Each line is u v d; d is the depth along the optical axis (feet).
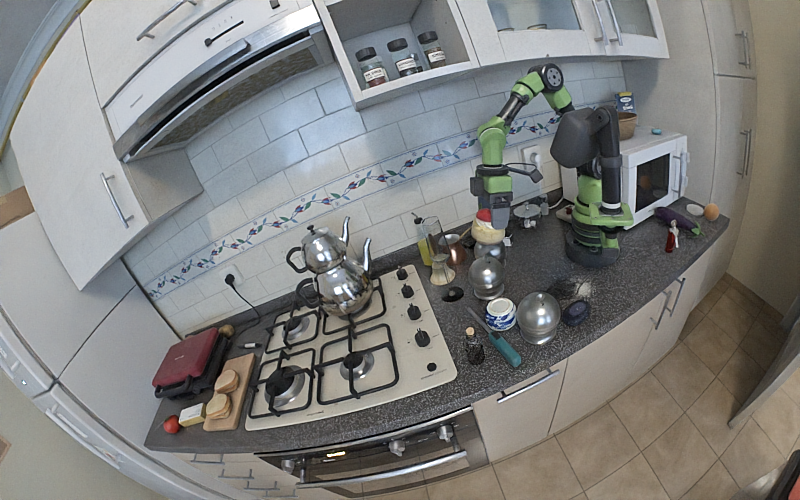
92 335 1.724
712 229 1.559
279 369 2.196
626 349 2.164
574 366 1.986
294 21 1.178
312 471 1.976
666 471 1.645
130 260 2.685
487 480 2.981
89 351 1.601
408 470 1.745
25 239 0.941
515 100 1.465
